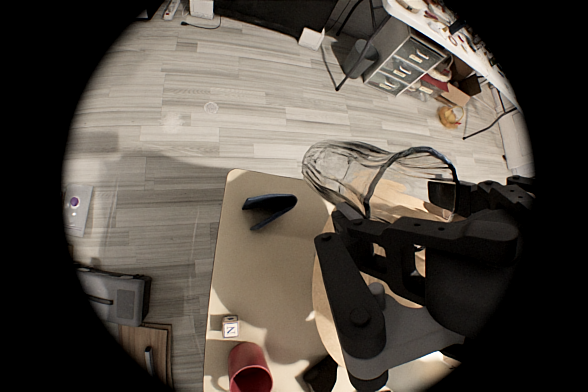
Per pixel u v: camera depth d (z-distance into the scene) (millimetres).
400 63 1678
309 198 544
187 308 994
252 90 1366
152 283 964
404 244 81
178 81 1213
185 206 1094
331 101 1566
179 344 941
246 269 458
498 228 56
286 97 1442
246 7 1313
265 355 431
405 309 56
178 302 986
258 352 391
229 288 438
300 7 1301
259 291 457
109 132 1026
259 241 480
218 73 1311
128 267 941
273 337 445
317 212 543
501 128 2494
